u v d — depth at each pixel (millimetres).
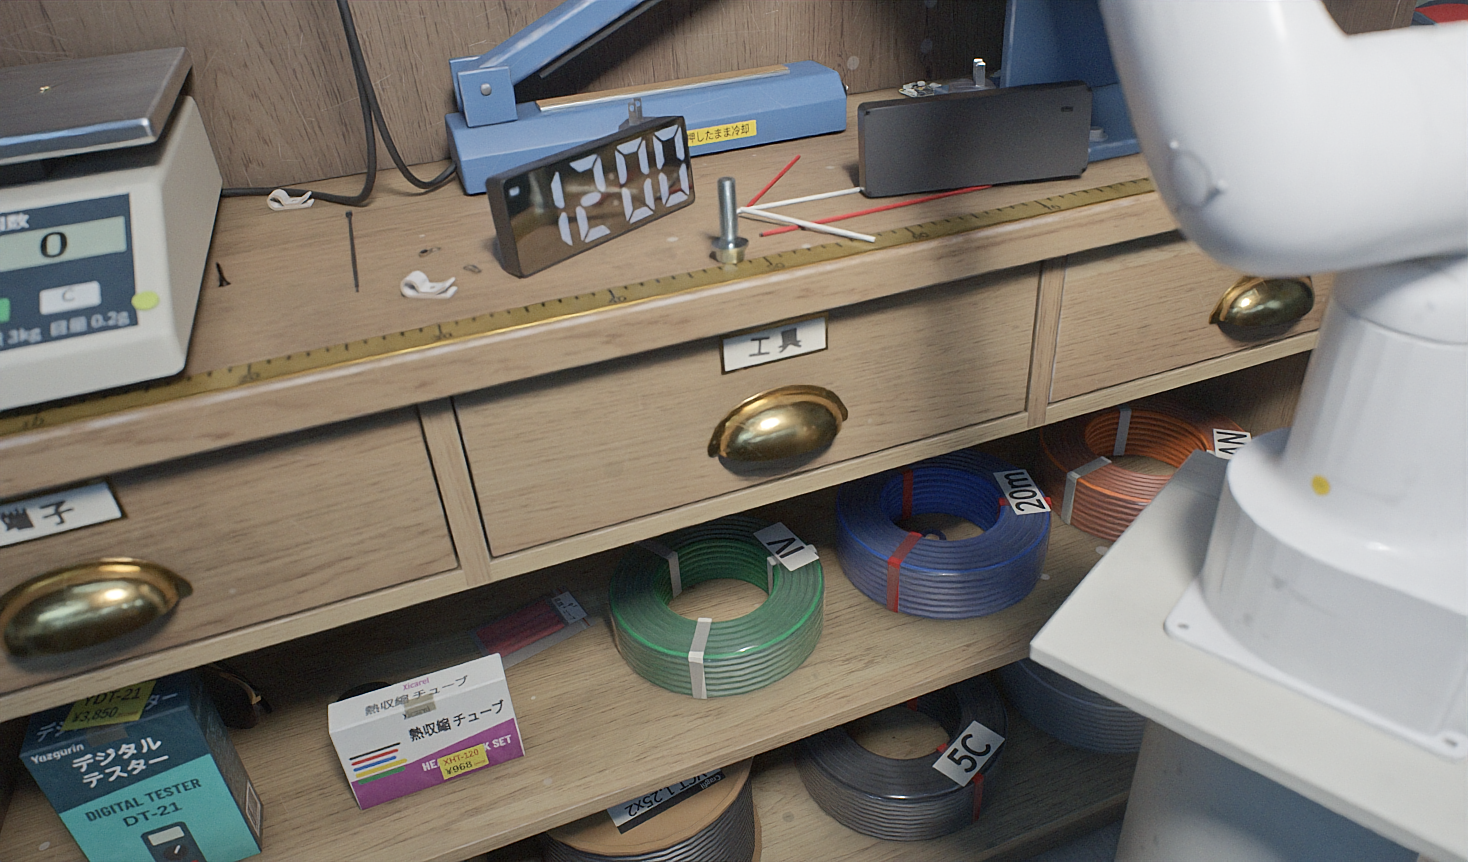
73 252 508
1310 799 471
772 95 799
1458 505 412
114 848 701
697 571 983
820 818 1084
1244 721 445
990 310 691
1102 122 776
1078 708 1113
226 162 769
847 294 614
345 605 610
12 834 780
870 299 624
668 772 797
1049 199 671
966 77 969
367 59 771
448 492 599
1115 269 716
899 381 691
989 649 892
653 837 895
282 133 774
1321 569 425
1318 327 833
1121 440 1124
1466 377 380
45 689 563
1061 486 1031
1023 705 1178
